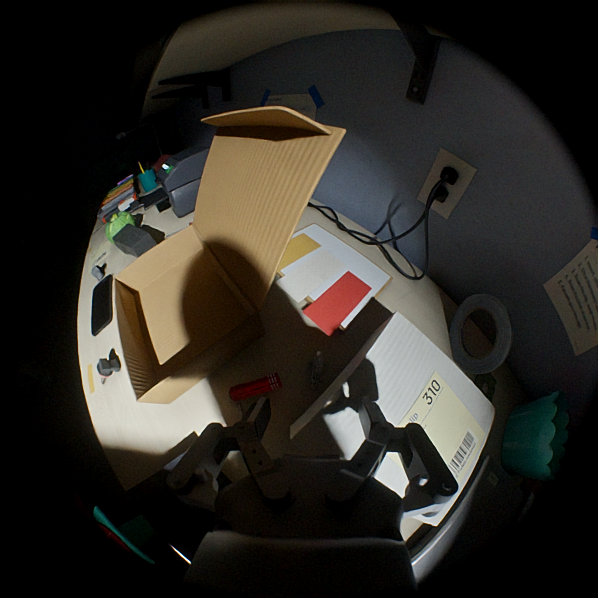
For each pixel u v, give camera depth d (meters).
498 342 0.146
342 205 0.403
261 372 0.212
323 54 0.112
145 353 0.193
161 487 0.094
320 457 0.073
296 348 0.232
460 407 0.134
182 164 0.264
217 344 0.167
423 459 0.055
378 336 0.180
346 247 0.319
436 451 0.057
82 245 1.348
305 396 0.201
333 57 0.112
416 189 0.246
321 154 0.093
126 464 0.106
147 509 0.070
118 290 0.192
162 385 0.137
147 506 0.075
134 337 0.185
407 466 0.067
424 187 0.228
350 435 0.126
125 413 0.149
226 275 0.211
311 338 0.240
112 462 0.097
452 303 0.293
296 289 0.262
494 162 0.105
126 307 0.199
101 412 0.134
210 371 0.198
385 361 0.162
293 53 0.125
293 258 0.293
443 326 0.264
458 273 0.275
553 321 0.112
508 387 0.198
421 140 0.172
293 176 0.112
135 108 0.583
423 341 0.175
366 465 0.058
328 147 0.088
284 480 0.051
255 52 0.125
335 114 0.231
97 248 0.316
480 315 0.269
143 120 0.521
